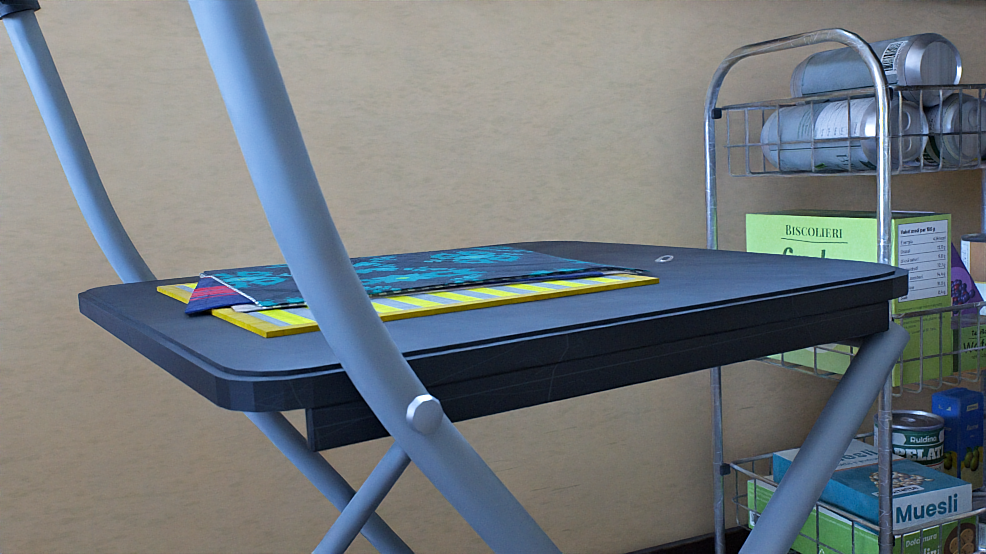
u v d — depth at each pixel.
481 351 0.361
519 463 1.024
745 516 1.153
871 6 1.165
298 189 0.297
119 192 0.842
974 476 1.149
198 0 0.282
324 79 0.906
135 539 0.872
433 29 0.945
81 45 0.820
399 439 0.329
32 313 0.822
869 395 0.485
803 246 0.966
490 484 0.343
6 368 0.818
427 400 0.322
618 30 1.028
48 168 0.818
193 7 0.285
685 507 1.117
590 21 1.014
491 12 0.968
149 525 0.876
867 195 1.188
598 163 1.032
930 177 1.228
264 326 0.408
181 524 0.888
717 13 1.077
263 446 0.912
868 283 0.478
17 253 0.814
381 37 0.925
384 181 0.938
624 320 0.403
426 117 0.950
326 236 0.303
